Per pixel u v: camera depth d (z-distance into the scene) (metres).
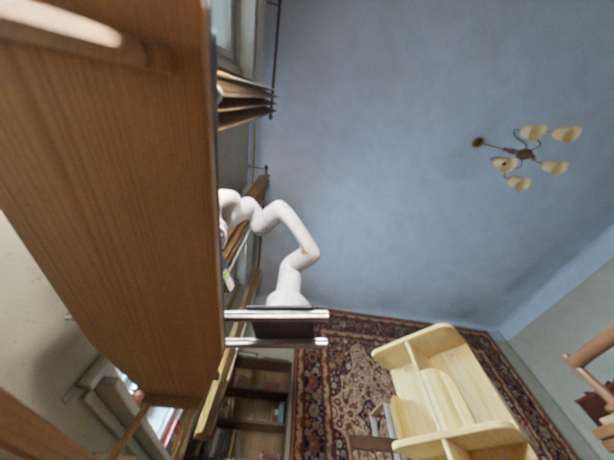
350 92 2.209
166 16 0.211
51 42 0.131
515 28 1.925
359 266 3.509
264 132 2.429
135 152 0.283
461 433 0.662
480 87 2.167
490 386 0.822
